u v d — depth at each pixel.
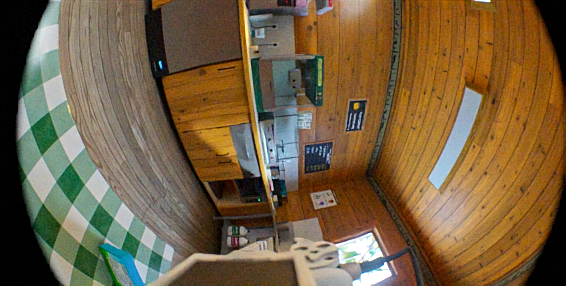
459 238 0.887
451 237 1.019
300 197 2.660
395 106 2.208
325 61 1.736
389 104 2.189
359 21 1.508
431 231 1.397
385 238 1.779
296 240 0.106
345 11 1.432
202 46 0.931
